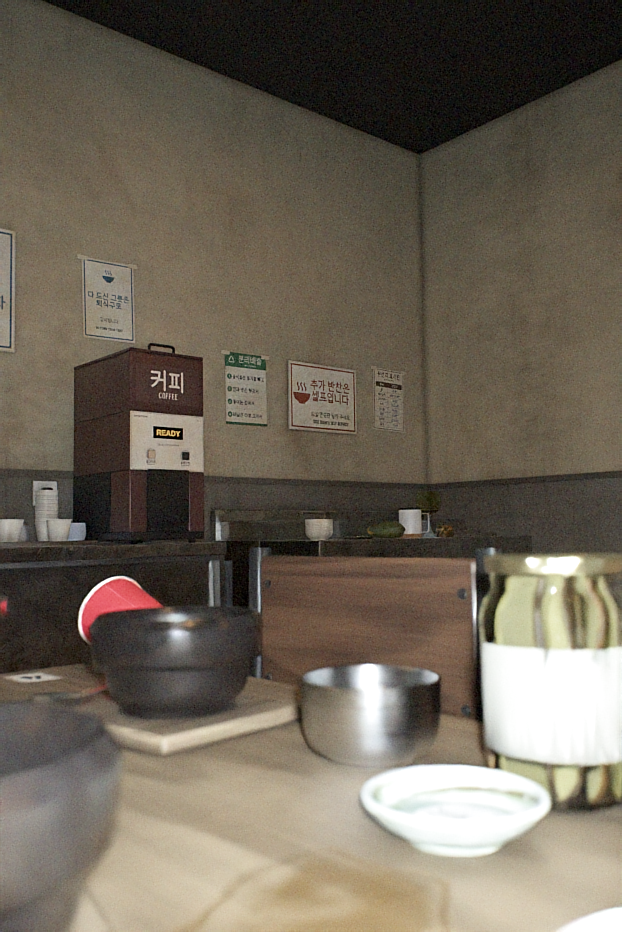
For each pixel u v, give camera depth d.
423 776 0.487
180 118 3.401
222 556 2.725
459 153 4.128
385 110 3.871
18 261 2.926
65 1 3.058
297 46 3.354
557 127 3.711
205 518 3.339
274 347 3.629
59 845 0.247
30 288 2.946
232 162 3.554
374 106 3.833
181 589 2.655
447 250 4.161
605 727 0.471
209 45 3.339
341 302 3.904
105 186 3.162
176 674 0.662
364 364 3.972
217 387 3.424
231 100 3.573
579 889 0.380
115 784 0.280
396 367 4.112
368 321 4.009
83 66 3.140
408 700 0.561
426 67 3.521
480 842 0.406
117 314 3.155
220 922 0.353
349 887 0.385
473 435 3.992
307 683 0.584
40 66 3.031
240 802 0.507
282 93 3.708
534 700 0.477
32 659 2.337
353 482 3.864
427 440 4.210
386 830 0.457
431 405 4.199
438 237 4.209
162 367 2.703
